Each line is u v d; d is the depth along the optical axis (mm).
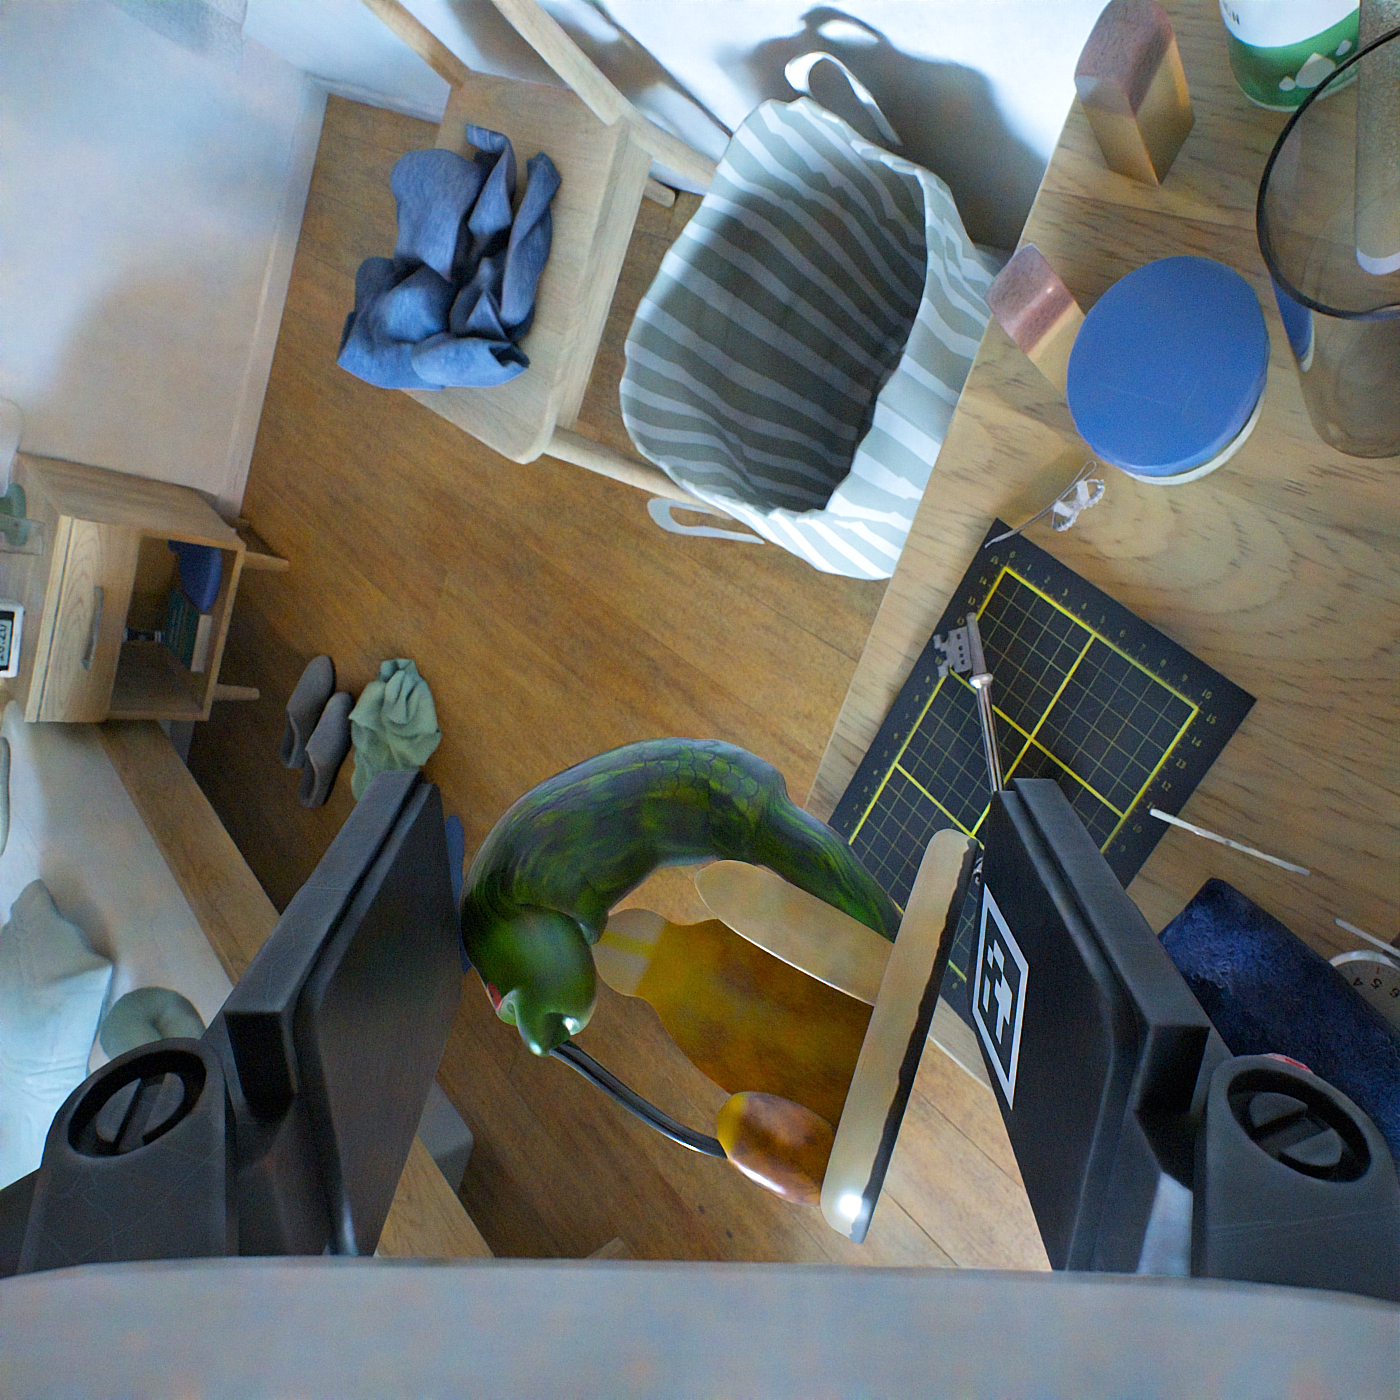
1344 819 333
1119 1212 78
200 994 1678
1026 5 622
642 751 123
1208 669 360
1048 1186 89
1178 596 371
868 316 1194
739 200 938
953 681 429
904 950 94
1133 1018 75
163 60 2086
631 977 119
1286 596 347
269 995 75
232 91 2202
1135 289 338
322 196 2348
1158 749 371
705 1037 119
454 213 1079
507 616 1802
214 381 2419
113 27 2004
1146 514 379
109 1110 69
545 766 1714
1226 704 356
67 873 1932
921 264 1121
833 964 110
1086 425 348
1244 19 314
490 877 114
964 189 989
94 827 1955
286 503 2415
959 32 692
